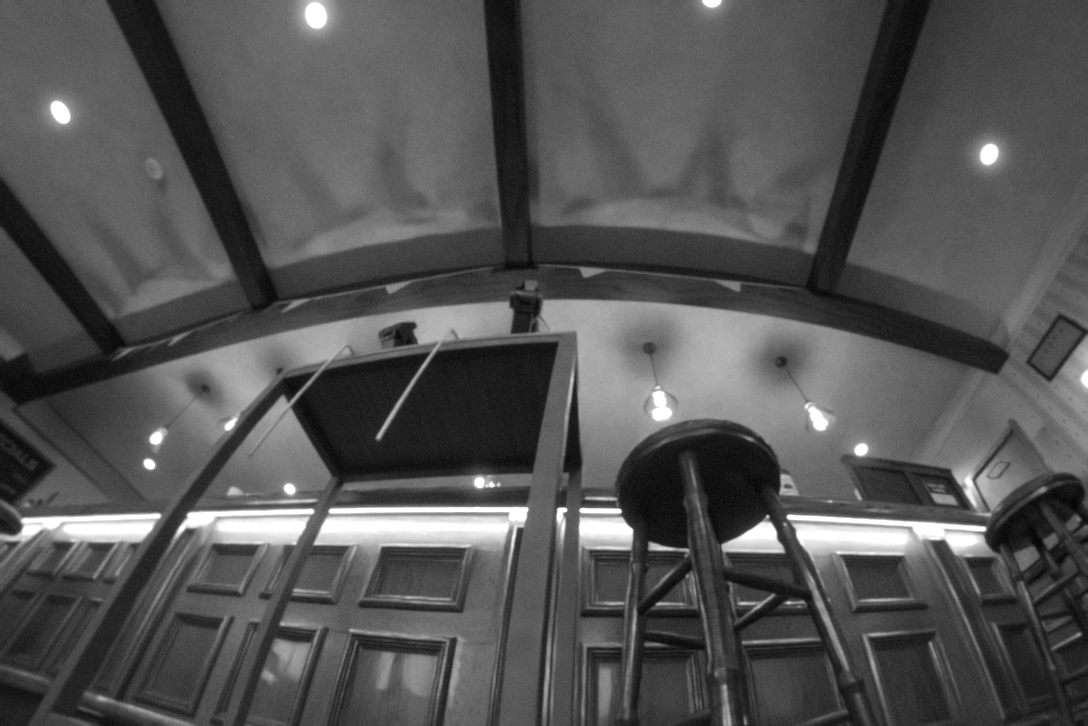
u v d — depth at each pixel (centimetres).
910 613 106.9
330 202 150.8
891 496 134.4
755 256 189.9
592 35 102.1
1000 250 155.1
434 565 113.4
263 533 116.7
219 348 208.4
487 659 93.1
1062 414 163.3
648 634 65.6
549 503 48.5
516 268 187.1
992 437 223.8
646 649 97.9
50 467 218.7
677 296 198.4
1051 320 158.4
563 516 124.5
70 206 107.4
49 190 97.6
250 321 183.3
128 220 124.3
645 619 66.1
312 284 187.9
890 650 100.6
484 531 120.2
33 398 182.2
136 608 89.6
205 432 268.4
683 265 198.0
